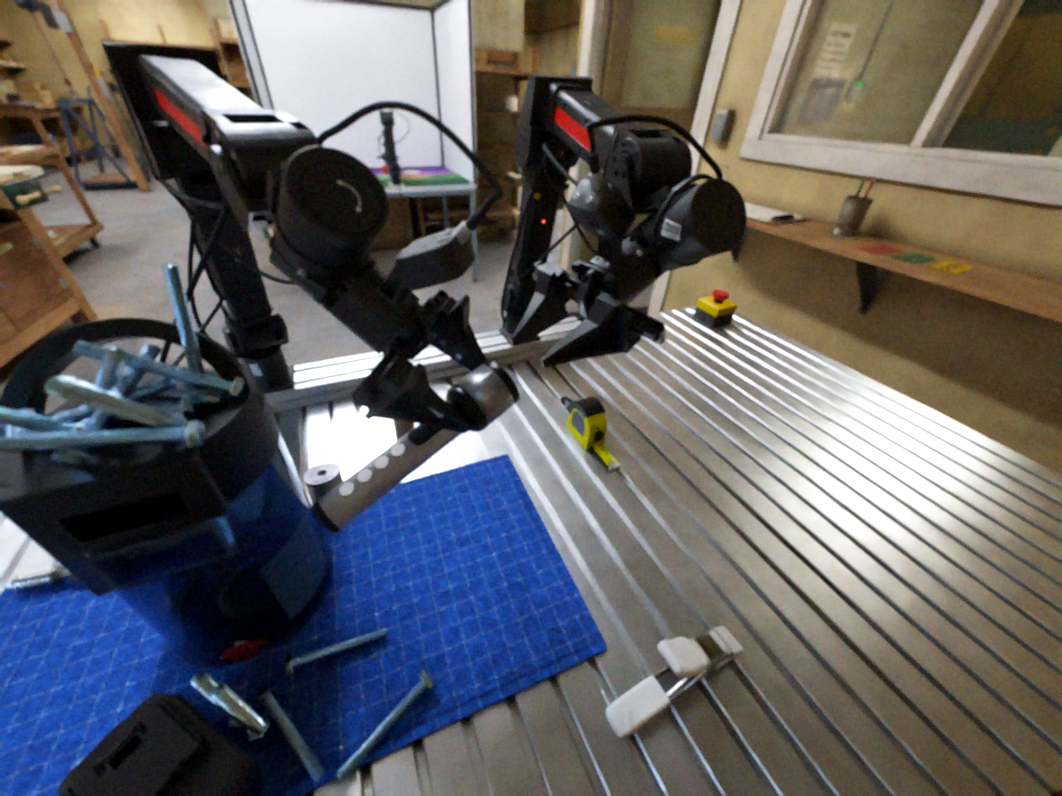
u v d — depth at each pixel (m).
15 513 0.238
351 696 0.376
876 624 0.449
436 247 0.272
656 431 0.697
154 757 0.297
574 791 0.332
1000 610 0.465
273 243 0.285
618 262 0.378
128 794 0.282
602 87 2.591
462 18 2.531
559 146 0.582
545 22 9.554
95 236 3.714
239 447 0.303
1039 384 1.081
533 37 9.866
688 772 0.344
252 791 0.310
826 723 0.382
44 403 0.293
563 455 0.643
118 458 0.259
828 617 0.452
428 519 0.534
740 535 0.543
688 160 0.394
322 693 0.377
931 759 0.356
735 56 1.648
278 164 0.291
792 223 1.441
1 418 0.247
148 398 0.304
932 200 1.198
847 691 0.403
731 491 0.599
